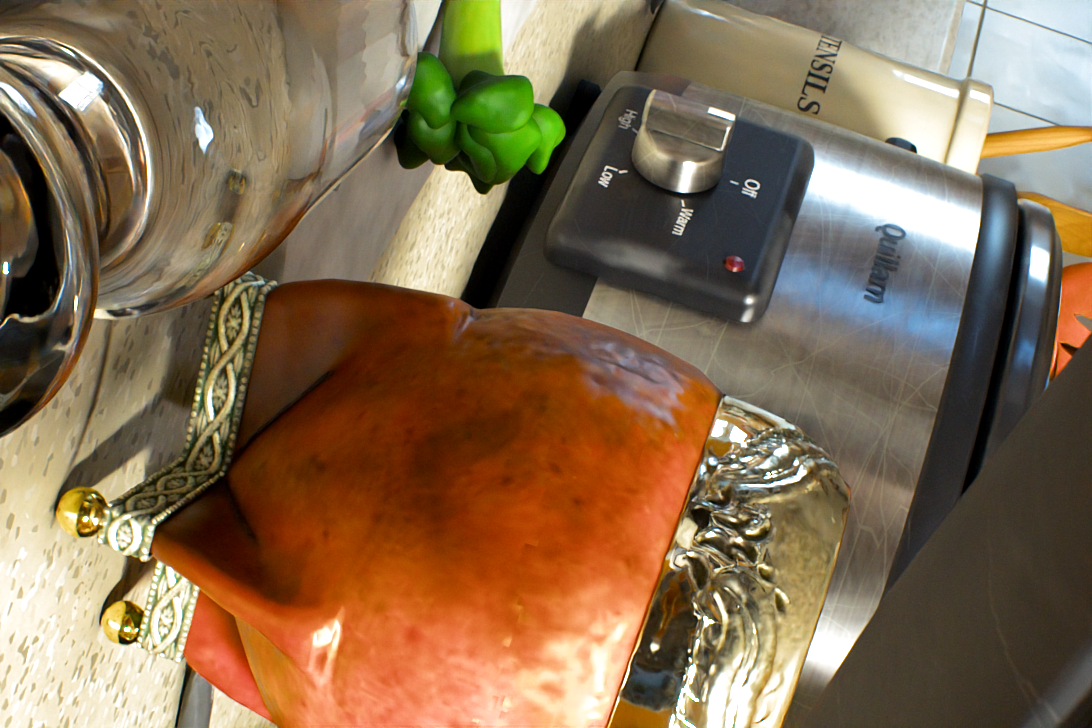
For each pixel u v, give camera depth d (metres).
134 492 0.308
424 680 0.286
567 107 0.731
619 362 0.308
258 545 0.305
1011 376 0.618
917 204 0.669
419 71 0.387
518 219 0.704
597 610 0.284
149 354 0.326
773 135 0.664
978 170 1.182
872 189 0.670
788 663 0.291
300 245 0.365
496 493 0.287
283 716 0.307
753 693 0.288
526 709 0.285
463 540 0.285
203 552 0.297
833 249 0.639
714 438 0.304
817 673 0.585
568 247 0.615
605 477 0.290
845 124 0.902
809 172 0.661
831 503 0.306
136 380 0.324
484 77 0.395
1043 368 0.627
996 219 0.671
